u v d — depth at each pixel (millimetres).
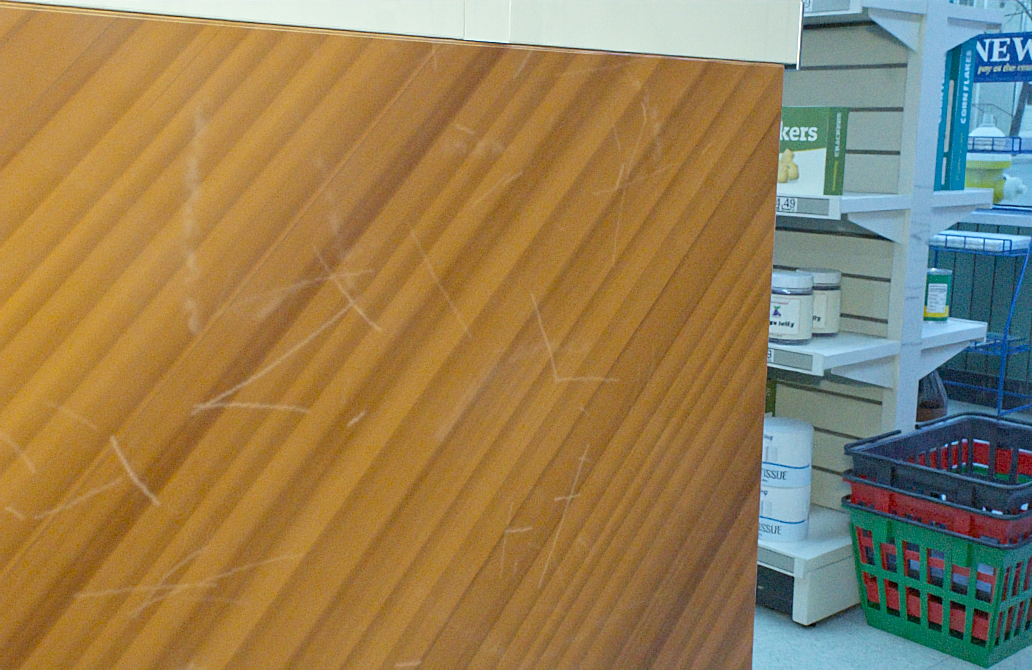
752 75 603
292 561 458
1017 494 1911
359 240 459
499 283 509
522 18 498
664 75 560
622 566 586
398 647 498
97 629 409
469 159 489
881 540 2059
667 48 559
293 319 444
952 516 1969
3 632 388
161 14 397
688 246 588
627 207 555
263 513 446
